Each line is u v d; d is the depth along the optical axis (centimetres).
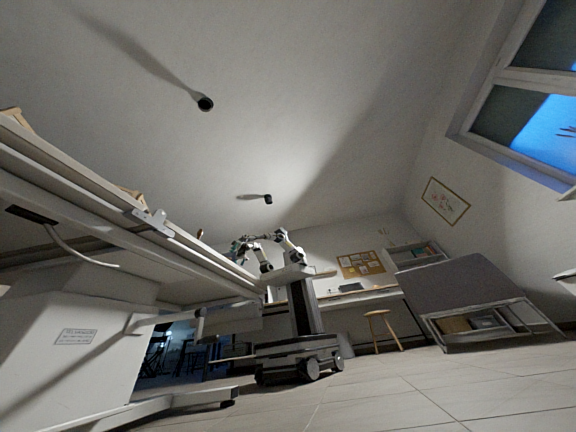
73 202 48.1
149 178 242.3
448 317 238.7
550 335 141.3
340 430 40.9
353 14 143.7
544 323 170.9
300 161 250.4
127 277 73.1
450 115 195.3
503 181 166.0
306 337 114.6
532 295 174.2
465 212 217.7
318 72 171.4
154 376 539.4
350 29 150.4
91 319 57.1
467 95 176.8
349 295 234.1
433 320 239.2
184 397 80.0
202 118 191.1
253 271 338.2
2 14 123.3
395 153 259.6
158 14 131.6
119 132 192.0
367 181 298.9
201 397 79.1
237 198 293.2
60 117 174.8
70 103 167.0
